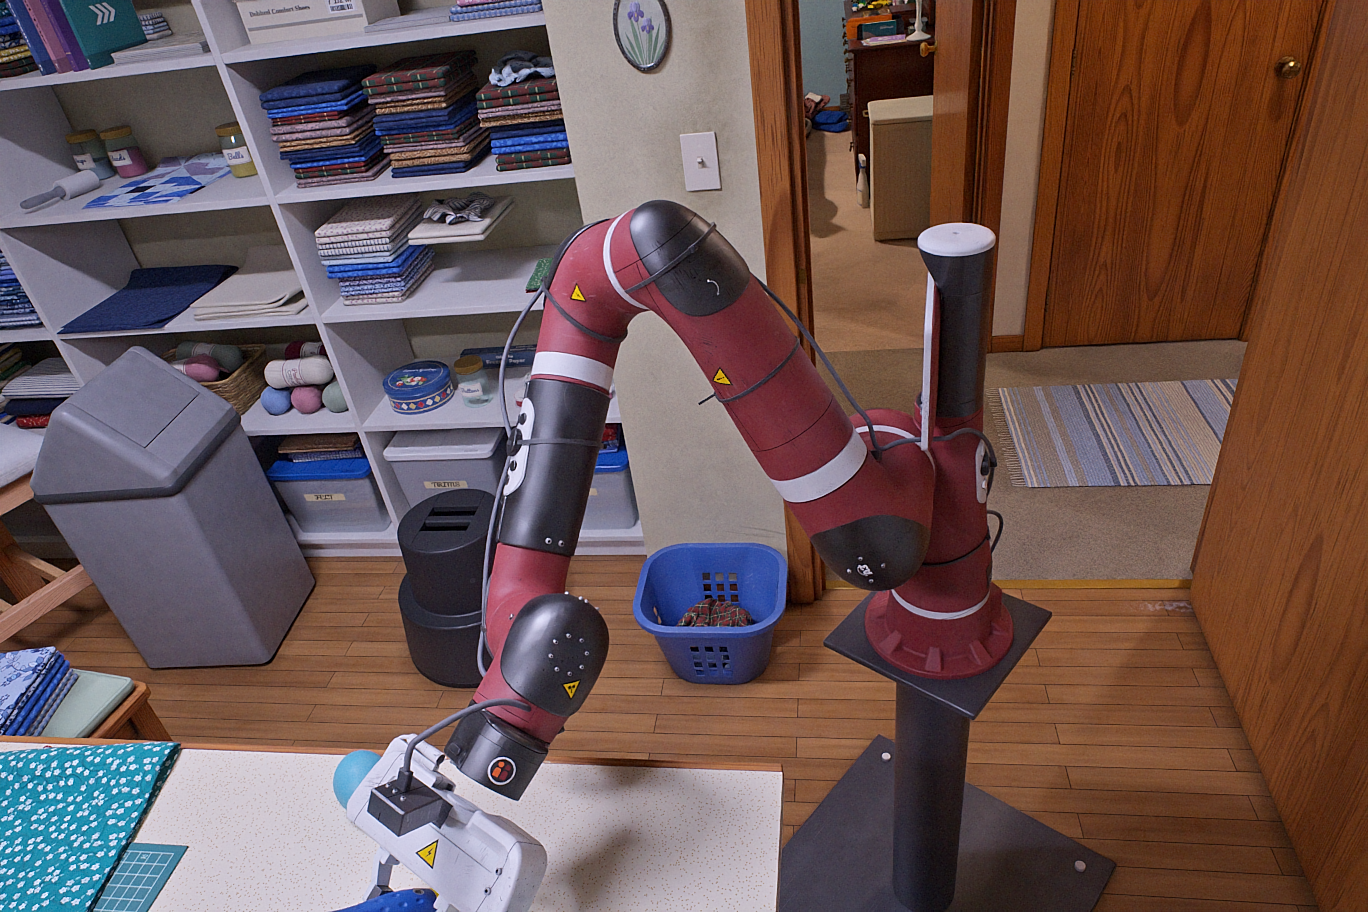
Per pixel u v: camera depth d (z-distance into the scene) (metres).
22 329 2.533
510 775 0.757
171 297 2.573
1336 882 1.535
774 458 0.931
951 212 3.491
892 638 1.292
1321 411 1.574
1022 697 2.073
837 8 6.178
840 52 6.335
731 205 1.835
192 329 2.406
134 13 2.154
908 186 4.282
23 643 2.696
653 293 0.866
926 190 4.282
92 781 1.022
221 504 2.311
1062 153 2.983
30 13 1.980
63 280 2.507
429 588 2.226
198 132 2.522
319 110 2.047
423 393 2.498
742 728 2.103
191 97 2.466
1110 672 2.100
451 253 2.603
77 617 2.768
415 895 0.784
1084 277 3.203
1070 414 2.994
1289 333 1.692
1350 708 1.486
